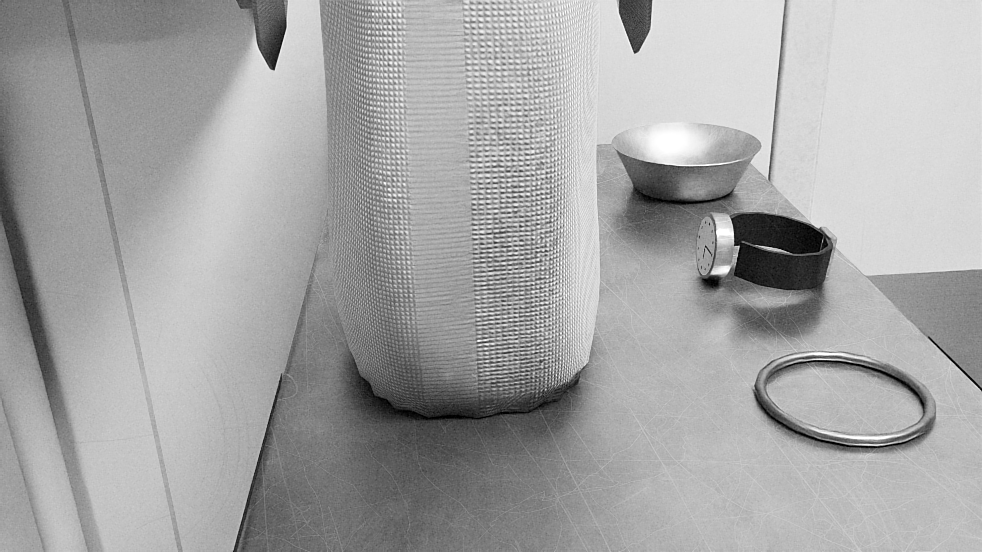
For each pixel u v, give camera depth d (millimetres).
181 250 736
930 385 390
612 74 698
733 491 332
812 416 373
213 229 730
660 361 415
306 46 678
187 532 845
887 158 796
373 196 334
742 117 717
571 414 380
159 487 824
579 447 359
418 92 319
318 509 331
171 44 672
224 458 816
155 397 788
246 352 775
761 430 365
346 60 339
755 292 474
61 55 671
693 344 428
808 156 728
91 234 726
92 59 673
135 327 760
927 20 750
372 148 329
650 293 477
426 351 358
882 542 306
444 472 348
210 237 733
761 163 733
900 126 785
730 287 480
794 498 328
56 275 739
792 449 353
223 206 723
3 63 671
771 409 372
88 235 727
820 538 309
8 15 658
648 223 562
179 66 679
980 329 867
